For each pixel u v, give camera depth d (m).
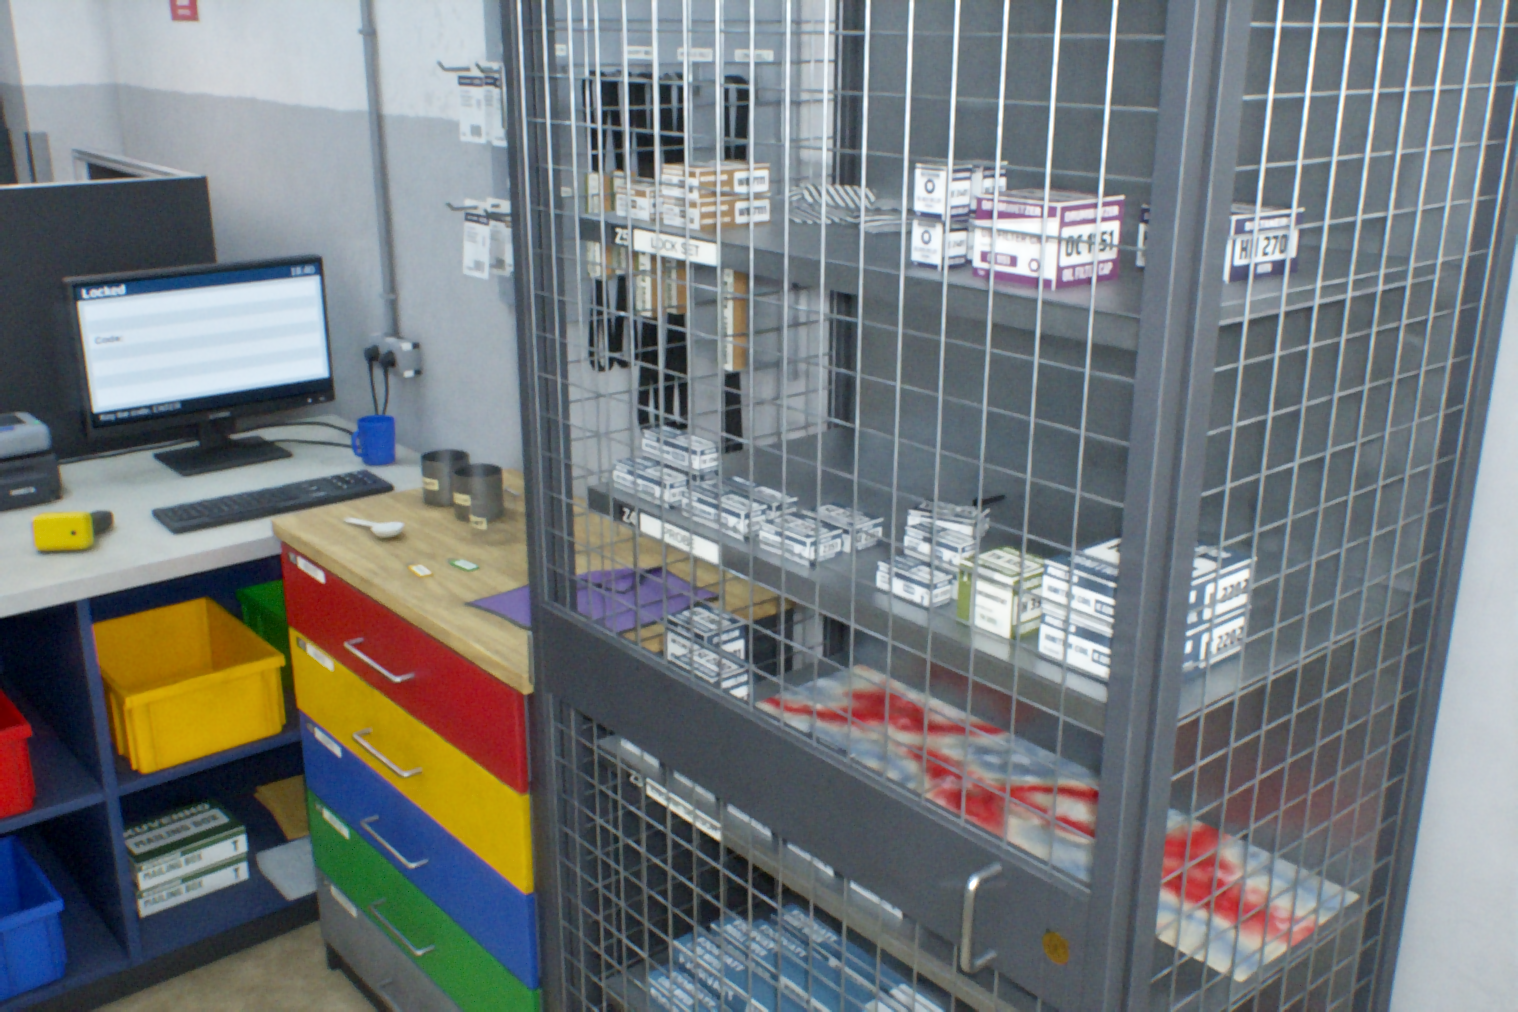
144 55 4.073
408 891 2.494
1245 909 1.593
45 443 2.916
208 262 3.359
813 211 1.723
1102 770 1.180
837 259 1.418
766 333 2.231
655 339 2.296
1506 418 1.422
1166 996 1.452
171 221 3.285
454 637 2.152
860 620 1.492
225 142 3.753
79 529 2.622
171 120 4.015
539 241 1.712
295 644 2.671
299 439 3.350
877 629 1.475
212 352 3.130
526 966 2.195
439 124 2.894
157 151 4.148
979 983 1.469
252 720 2.847
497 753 2.125
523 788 2.097
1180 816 1.779
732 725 1.568
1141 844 1.201
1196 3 0.980
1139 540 1.106
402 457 3.218
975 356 1.910
